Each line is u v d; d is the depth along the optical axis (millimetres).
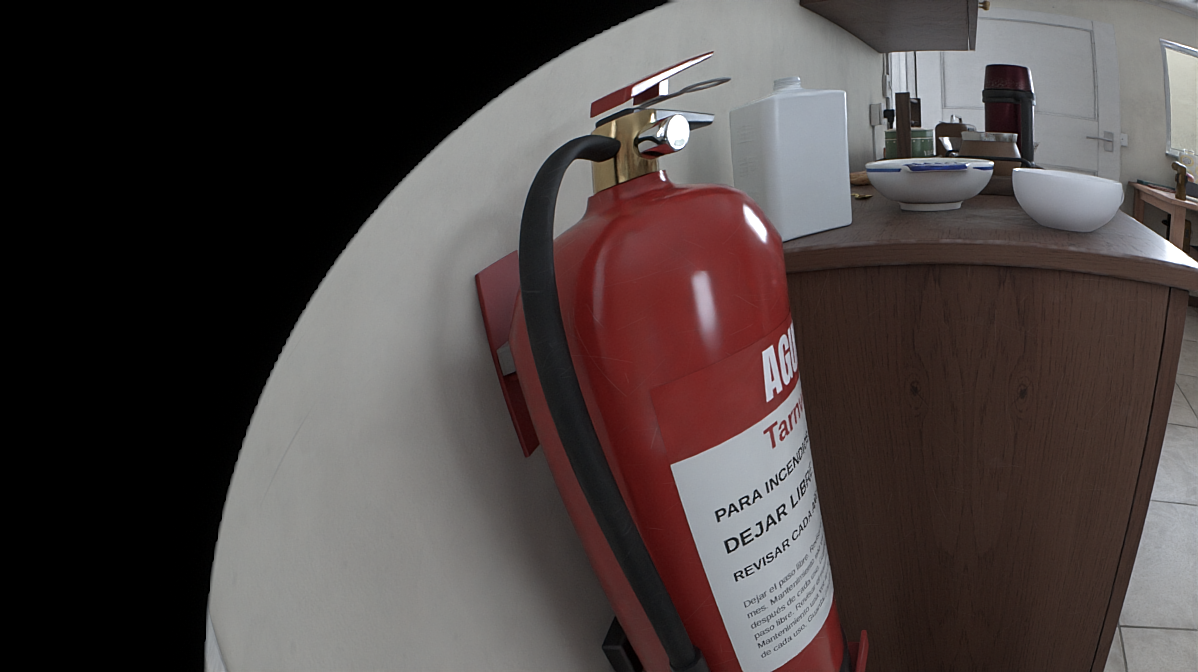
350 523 148
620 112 124
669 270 182
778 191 379
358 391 124
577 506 264
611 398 211
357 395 125
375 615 177
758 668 370
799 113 317
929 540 680
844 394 537
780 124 317
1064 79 1517
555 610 346
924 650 831
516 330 184
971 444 578
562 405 184
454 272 158
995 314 464
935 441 577
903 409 549
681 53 205
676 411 229
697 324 206
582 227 164
